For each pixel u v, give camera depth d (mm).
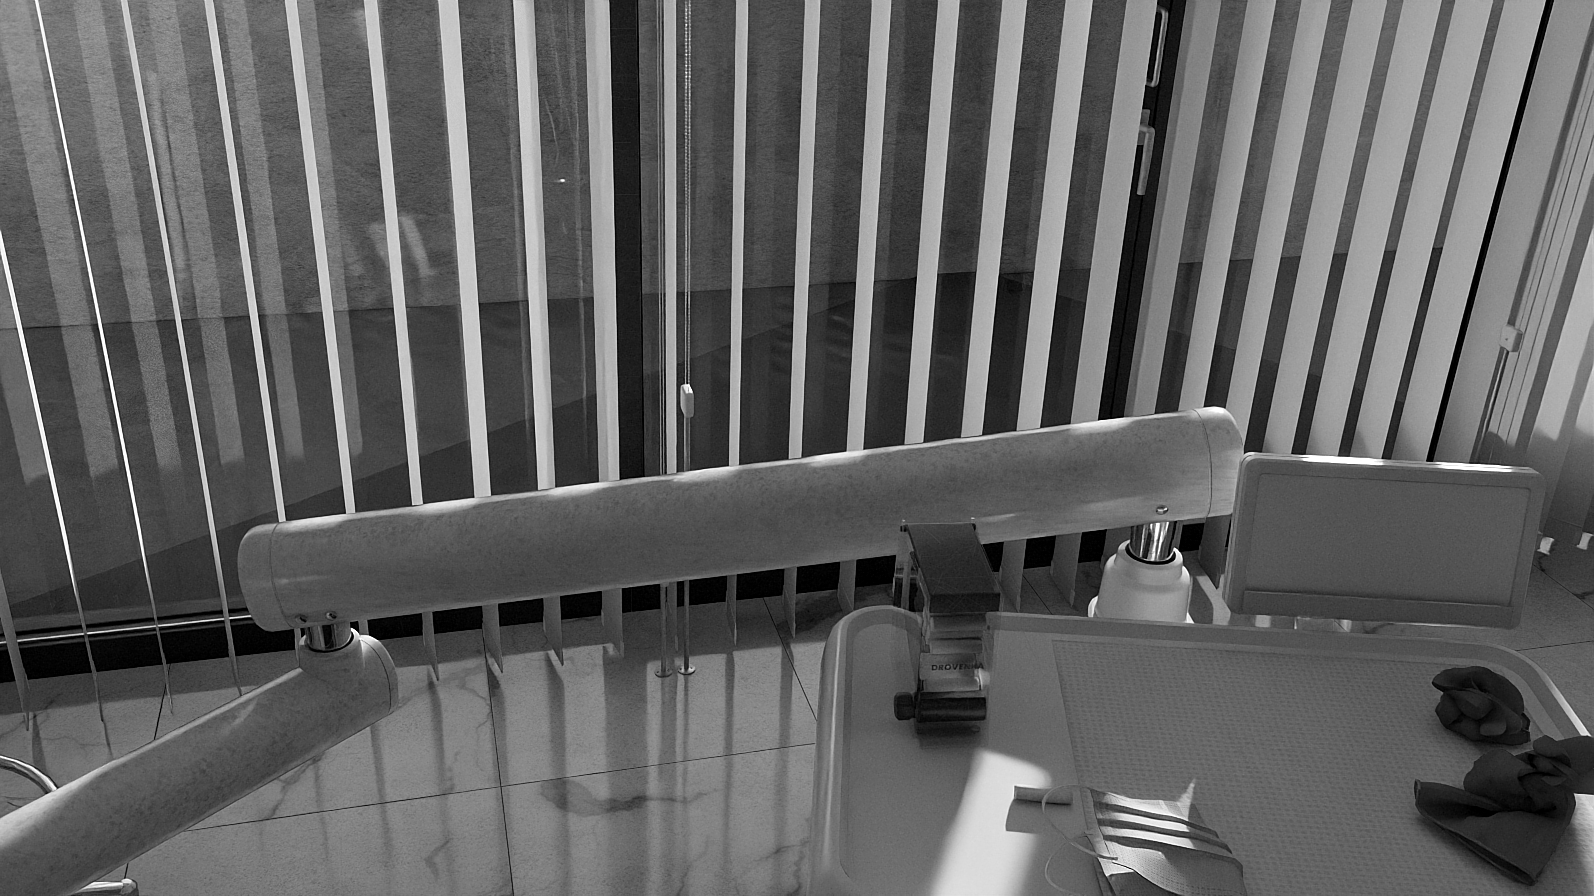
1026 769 999
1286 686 1097
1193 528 3438
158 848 2462
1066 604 3237
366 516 1269
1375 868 925
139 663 2906
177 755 1209
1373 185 3017
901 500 1239
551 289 4821
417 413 4030
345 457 2661
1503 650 1132
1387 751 1032
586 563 1252
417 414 4025
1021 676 1096
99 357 4287
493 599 1272
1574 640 3187
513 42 4449
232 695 2839
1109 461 1235
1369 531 1139
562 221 4730
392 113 4450
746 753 2734
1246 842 942
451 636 3042
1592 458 3427
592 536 1243
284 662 2941
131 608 2962
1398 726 1058
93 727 2740
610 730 2781
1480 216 3041
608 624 3007
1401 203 5522
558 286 4823
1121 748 1023
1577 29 2909
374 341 4469
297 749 1289
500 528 1245
